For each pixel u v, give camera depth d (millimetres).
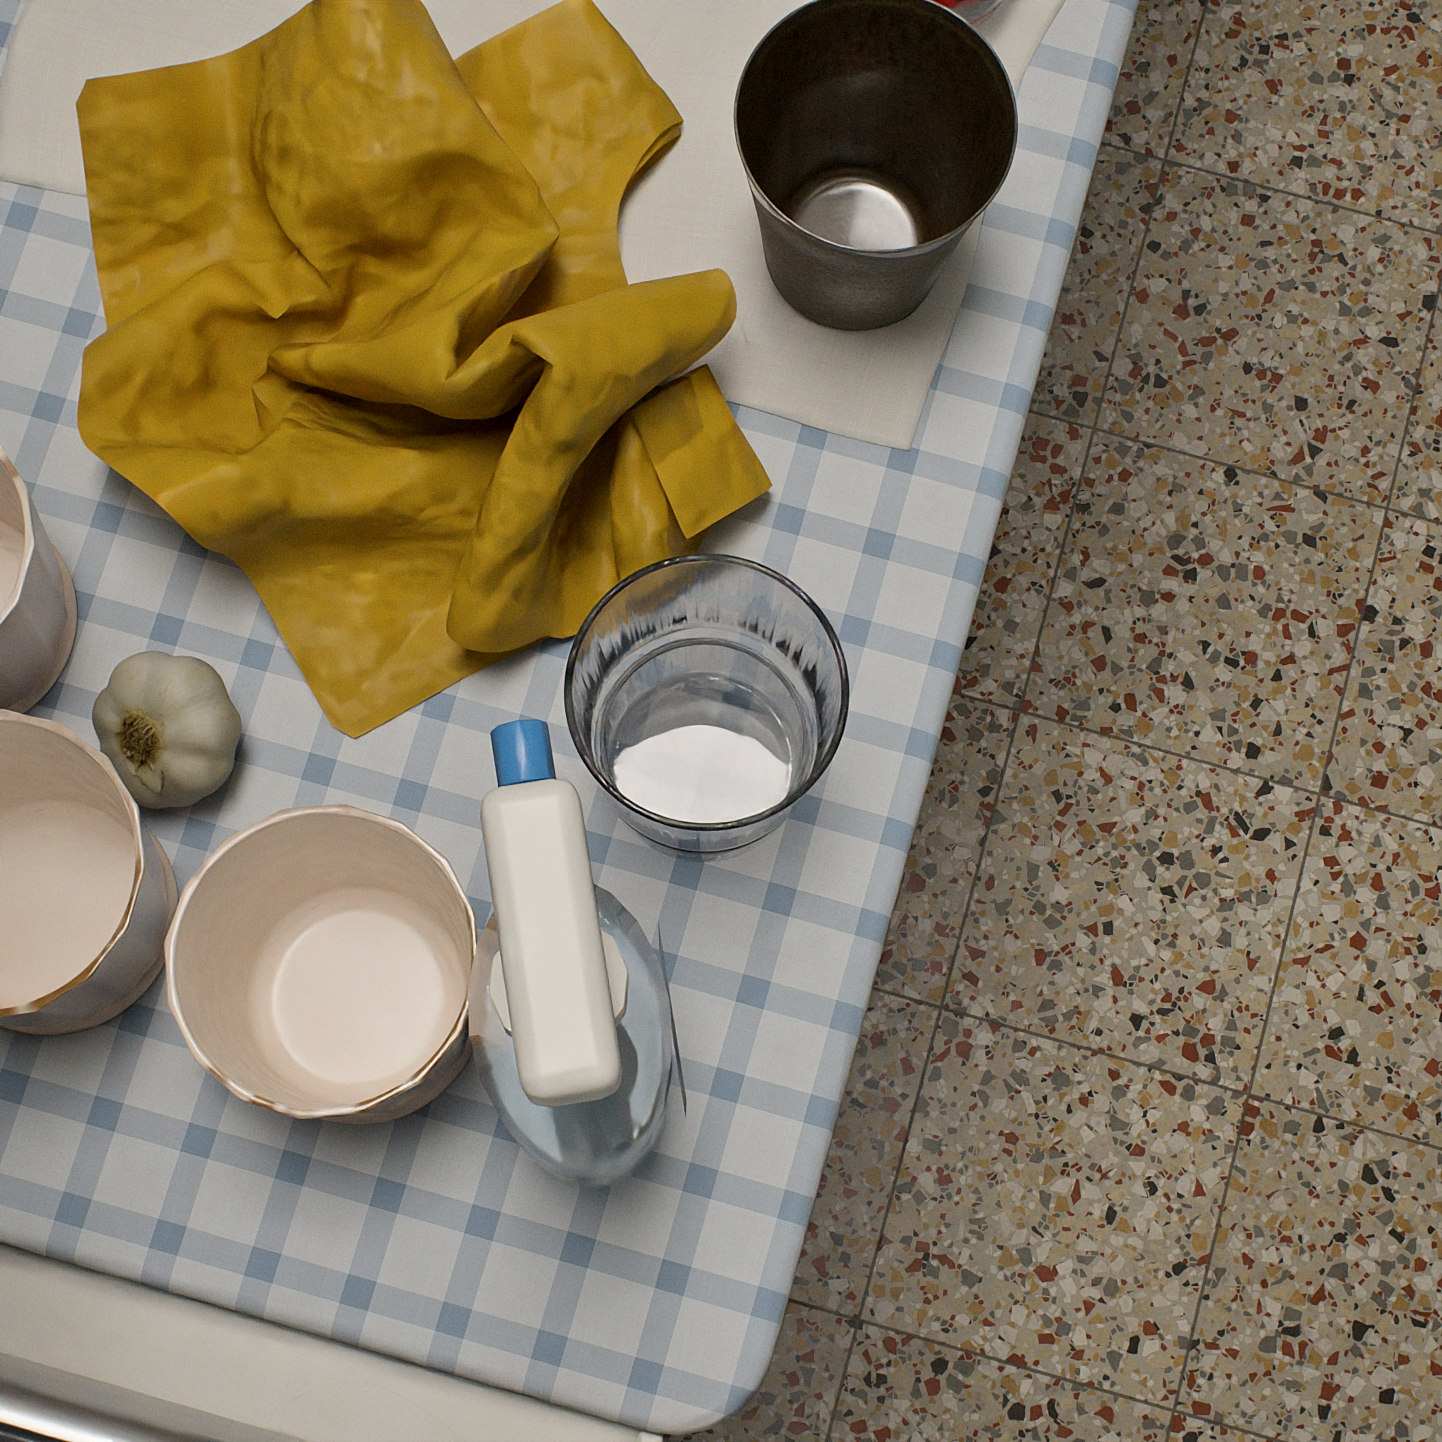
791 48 824
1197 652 1786
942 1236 1698
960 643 876
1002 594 1792
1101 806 1762
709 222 904
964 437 890
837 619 875
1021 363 896
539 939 635
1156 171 1862
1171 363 1831
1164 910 1747
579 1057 629
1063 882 1750
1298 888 1752
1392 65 1883
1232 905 1749
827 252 807
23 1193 829
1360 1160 1714
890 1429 1671
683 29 920
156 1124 835
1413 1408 1680
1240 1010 1734
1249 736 1774
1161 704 1778
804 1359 1680
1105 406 1823
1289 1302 1693
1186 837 1758
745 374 892
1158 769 1768
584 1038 630
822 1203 1701
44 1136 833
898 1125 1713
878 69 847
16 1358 812
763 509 883
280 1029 836
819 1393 1675
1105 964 1739
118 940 760
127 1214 829
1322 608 1795
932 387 894
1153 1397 1679
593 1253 829
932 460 888
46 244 899
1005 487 890
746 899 854
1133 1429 1674
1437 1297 1696
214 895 780
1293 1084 1724
